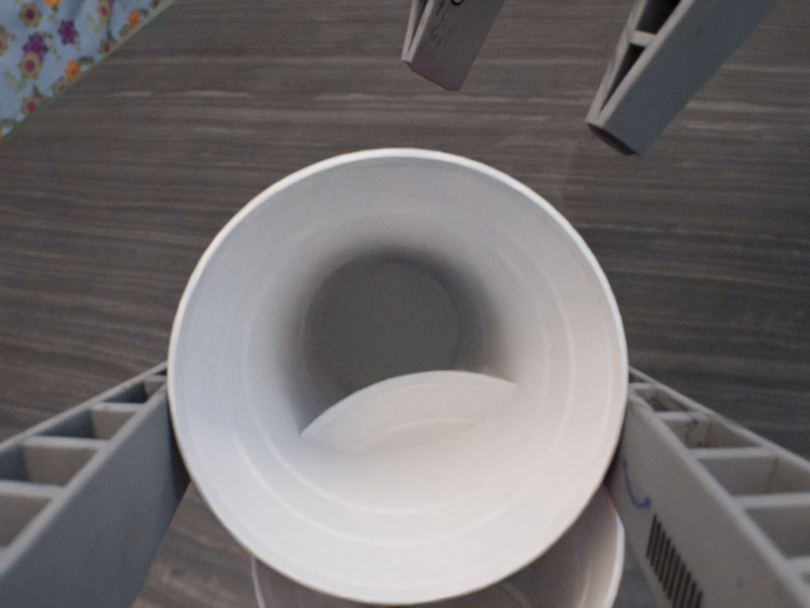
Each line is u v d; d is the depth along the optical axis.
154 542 0.098
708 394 0.262
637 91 0.111
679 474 0.086
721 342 0.279
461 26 0.154
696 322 0.289
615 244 0.332
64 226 0.423
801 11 0.485
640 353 0.282
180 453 0.112
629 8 0.522
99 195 0.443
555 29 0.512
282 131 0.461
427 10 0.147
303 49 0.555
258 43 0.581
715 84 0.423
